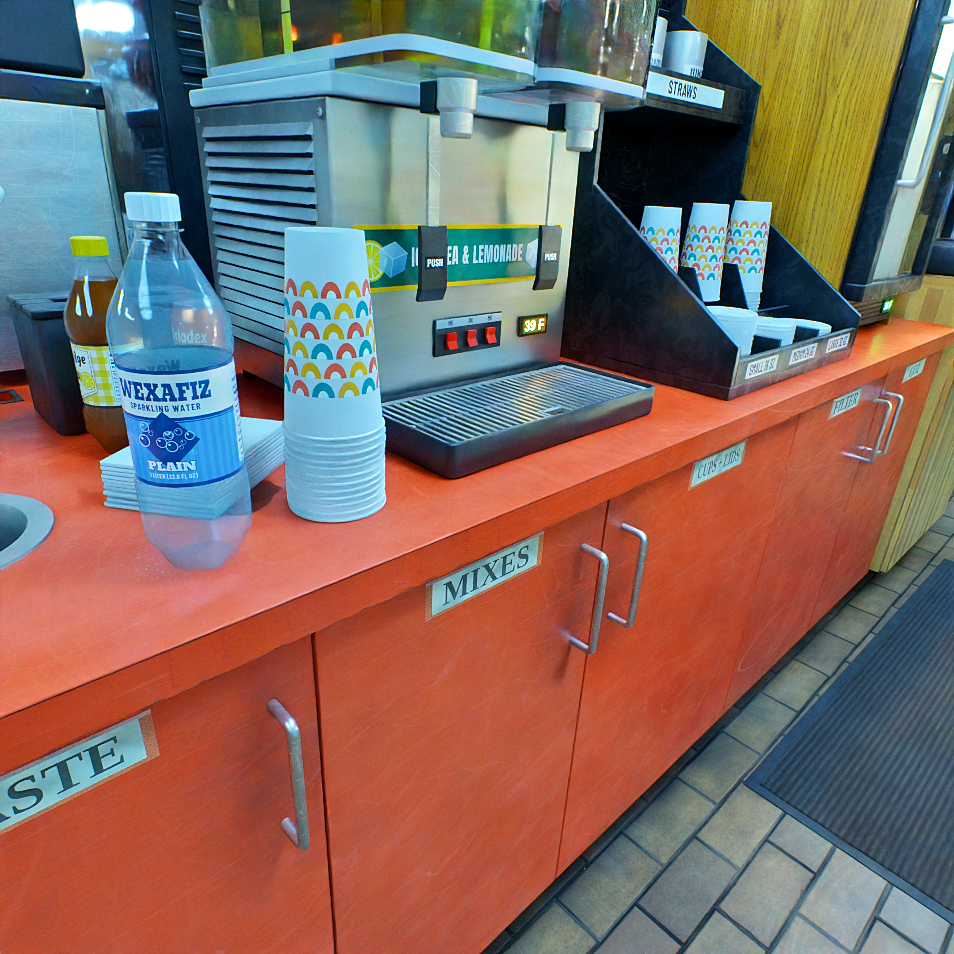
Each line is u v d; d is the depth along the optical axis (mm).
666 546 971
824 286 1348
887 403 1449
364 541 577
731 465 1037
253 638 482
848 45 1282
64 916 473
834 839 1314
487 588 696
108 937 506
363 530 595
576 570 813
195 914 561
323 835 644
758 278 1348
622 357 1139
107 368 673
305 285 528
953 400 1901
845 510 1623
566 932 1128
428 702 691
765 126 1426
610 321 1138
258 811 572
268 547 560
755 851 1284
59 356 731
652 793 1397
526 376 968
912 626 1989
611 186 1491
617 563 882
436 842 796
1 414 823
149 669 432
